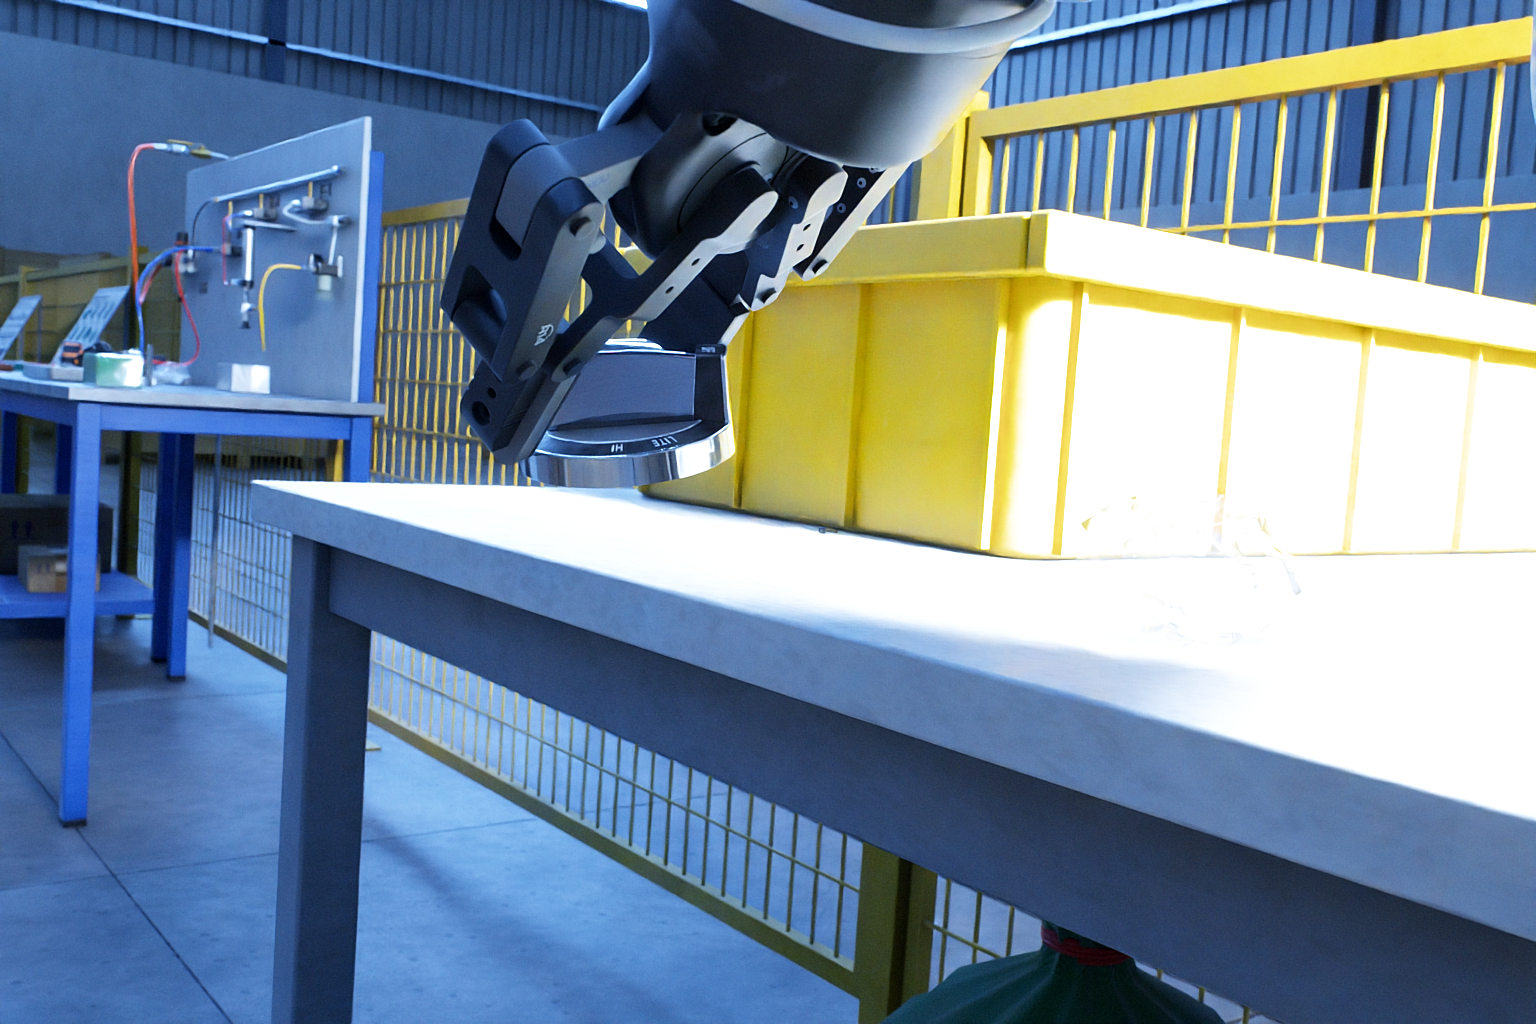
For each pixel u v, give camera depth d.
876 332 0.794
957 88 0.288
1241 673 0.418
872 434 0.795
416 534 0.696
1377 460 0.890
